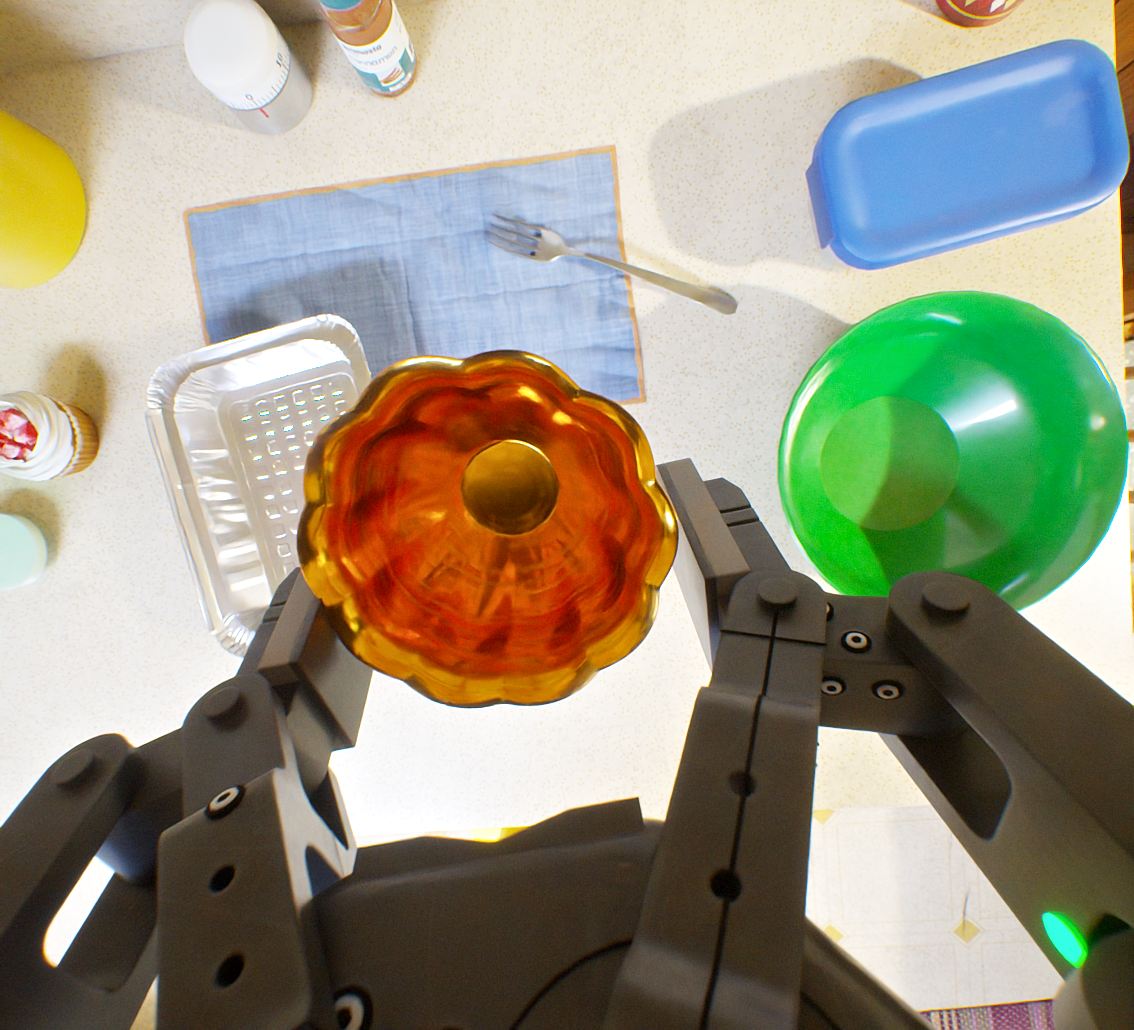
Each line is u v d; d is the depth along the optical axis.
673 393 0.444
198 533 0.438
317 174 0.449
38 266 0.452
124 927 0.082
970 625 0.070
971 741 0.079
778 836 0.051
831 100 0.420
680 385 0.443
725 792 0.055
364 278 0.452
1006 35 0.408
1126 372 0.715
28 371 0.479
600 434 0.113
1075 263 0.417
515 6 0.430
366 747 0.484
